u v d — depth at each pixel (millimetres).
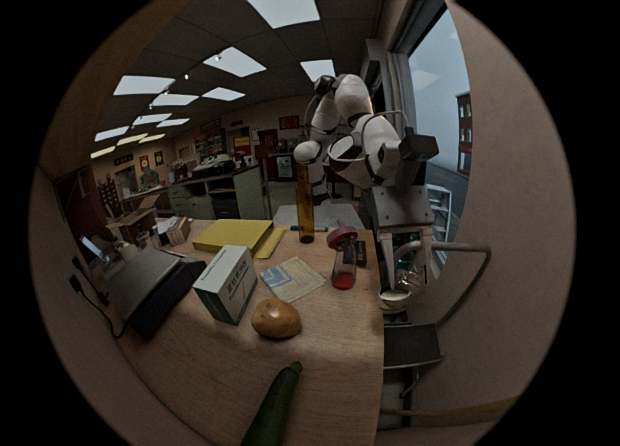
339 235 329
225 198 1748
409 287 210
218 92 2672
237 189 1608
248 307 334
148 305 225
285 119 4604
